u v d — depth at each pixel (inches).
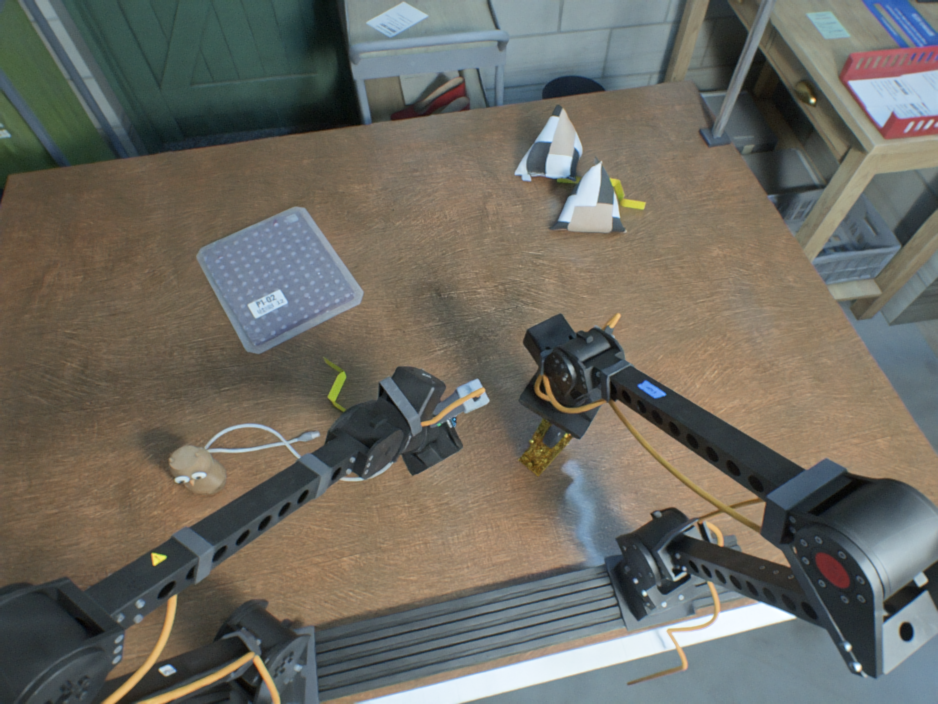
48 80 83.93
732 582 26.79
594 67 103.86
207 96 103.33
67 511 41.72
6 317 50.23
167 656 37.04
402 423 31.30
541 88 105.67
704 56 105.64
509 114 64.00
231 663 27.20
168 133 107.96
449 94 78.13
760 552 40.37
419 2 71.45
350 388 46.80
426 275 52.63
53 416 45.50
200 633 37.72
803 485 20.31
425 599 38.79
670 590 34.92
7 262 53.32
